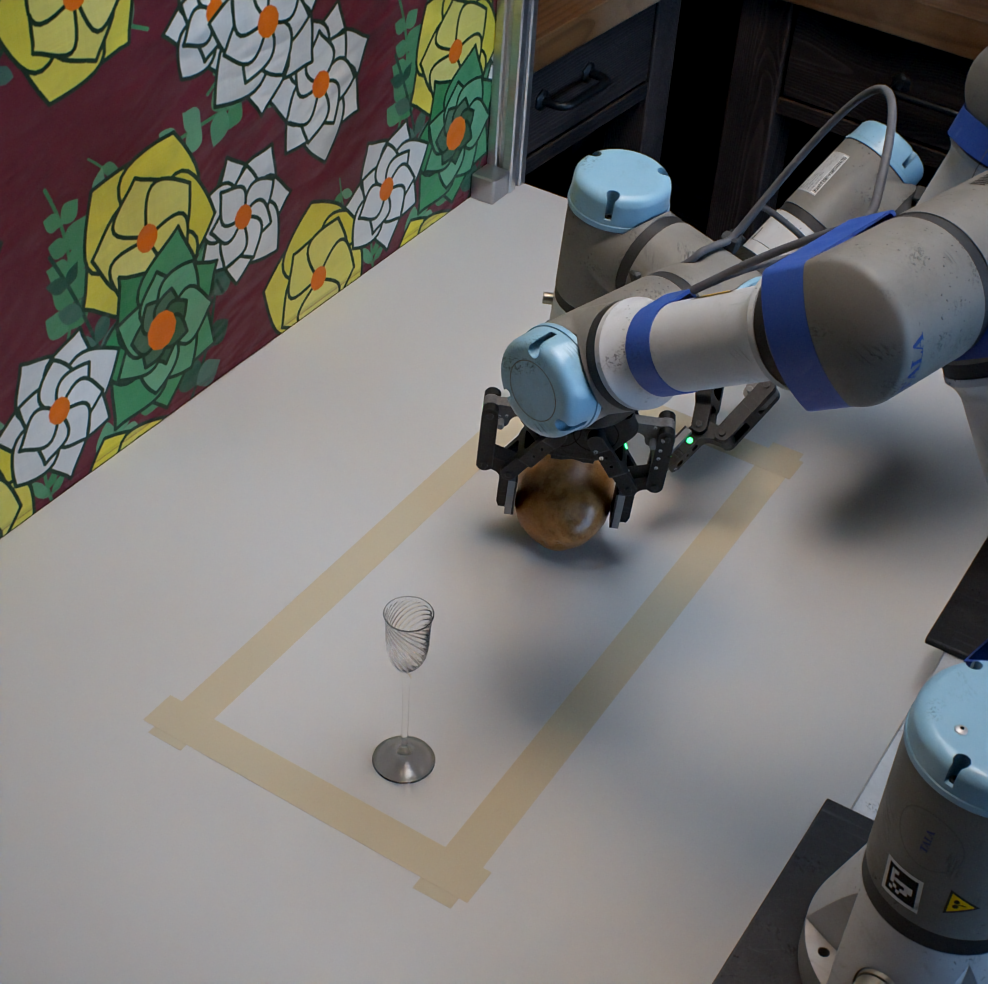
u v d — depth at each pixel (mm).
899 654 1165
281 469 1289
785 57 2074
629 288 951
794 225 1199
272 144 1314
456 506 1265
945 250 752
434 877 992
